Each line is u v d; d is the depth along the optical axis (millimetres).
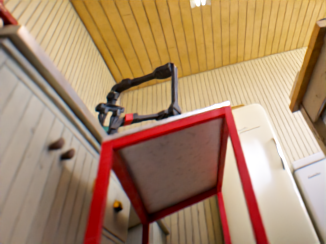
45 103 761
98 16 2595
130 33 2869
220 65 3859
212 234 2353
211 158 1241
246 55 3922
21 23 1668
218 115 929
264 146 2320
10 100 630
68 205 813
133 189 1086
